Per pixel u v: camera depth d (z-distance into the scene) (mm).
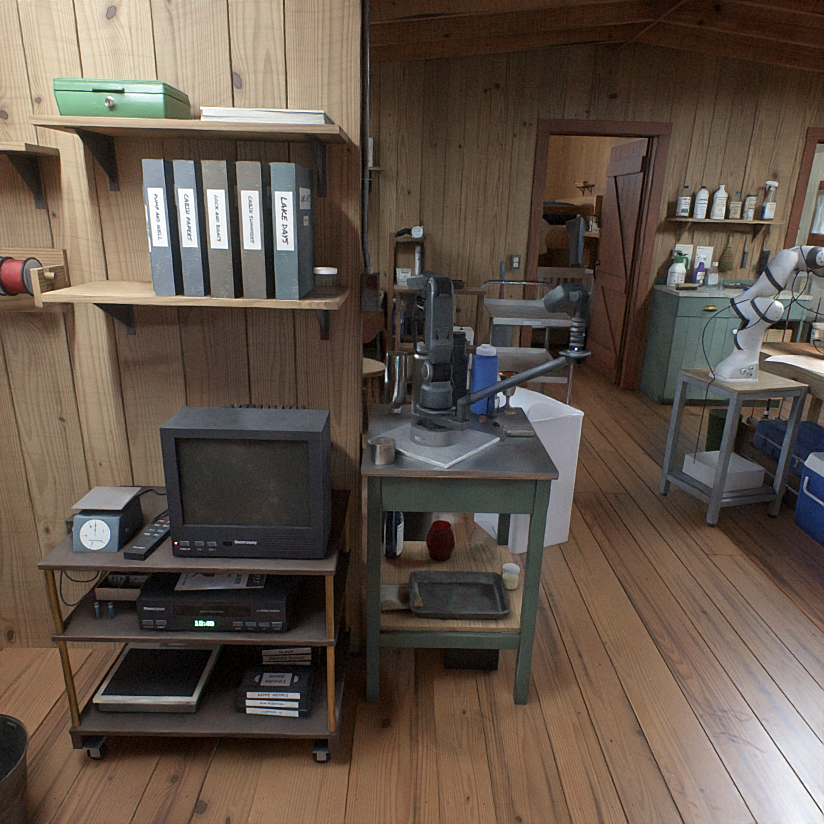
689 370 3081
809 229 7191
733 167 4728
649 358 5076
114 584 1681
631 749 1724
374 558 1704
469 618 1836
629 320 5146
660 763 1682
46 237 1635
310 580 1735
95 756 1628
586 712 1847
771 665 2064
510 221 4839
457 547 2227
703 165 4722
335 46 1501
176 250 1426
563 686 1946
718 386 2857
